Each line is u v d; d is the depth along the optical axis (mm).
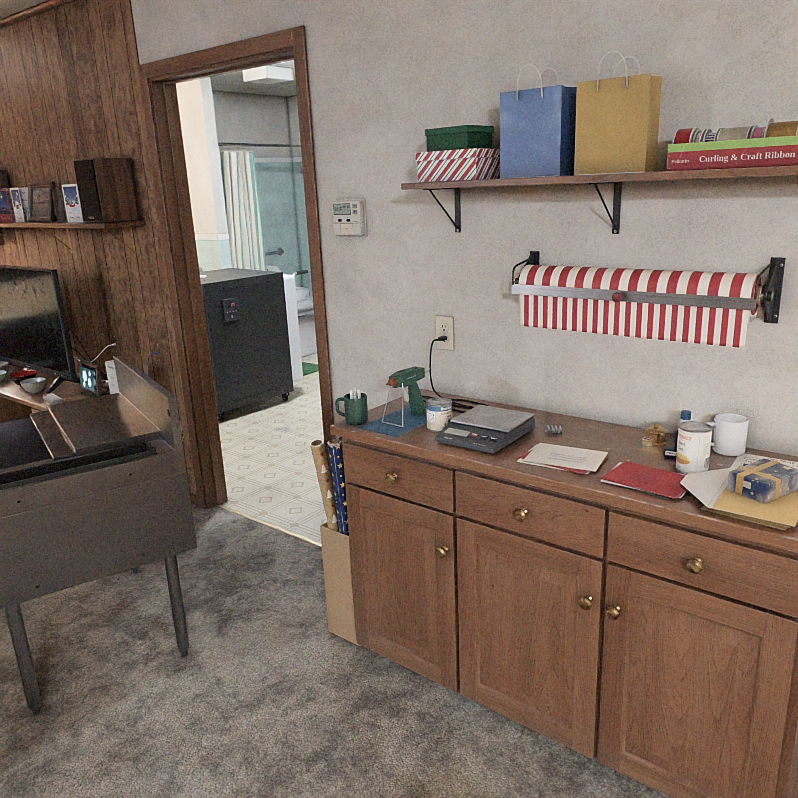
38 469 2158
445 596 2047
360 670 2358
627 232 1909
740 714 1569
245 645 2516
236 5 2598
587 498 1651
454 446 1938
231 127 6656
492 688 2033
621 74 1816
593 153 1767
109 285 3648
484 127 1992
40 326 3670
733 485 1544
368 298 2557
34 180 3858
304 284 7631
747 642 1516
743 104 1663
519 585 1865
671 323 1767
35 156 3785
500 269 2184
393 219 2395
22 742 2116
